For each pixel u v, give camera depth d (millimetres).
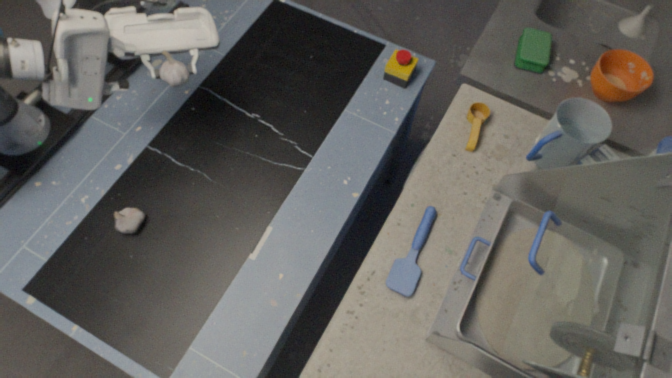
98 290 867
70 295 861
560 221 573
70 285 870
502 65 934
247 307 865
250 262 905
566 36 979
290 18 1211
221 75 1115
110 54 1087
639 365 645
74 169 984
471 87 905
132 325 841
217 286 879
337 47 1171
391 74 1098
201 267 895
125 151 1009
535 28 986
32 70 666
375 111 1084
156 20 801
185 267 894
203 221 939
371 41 1184
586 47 966
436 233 760
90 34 667
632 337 420
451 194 794
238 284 884
